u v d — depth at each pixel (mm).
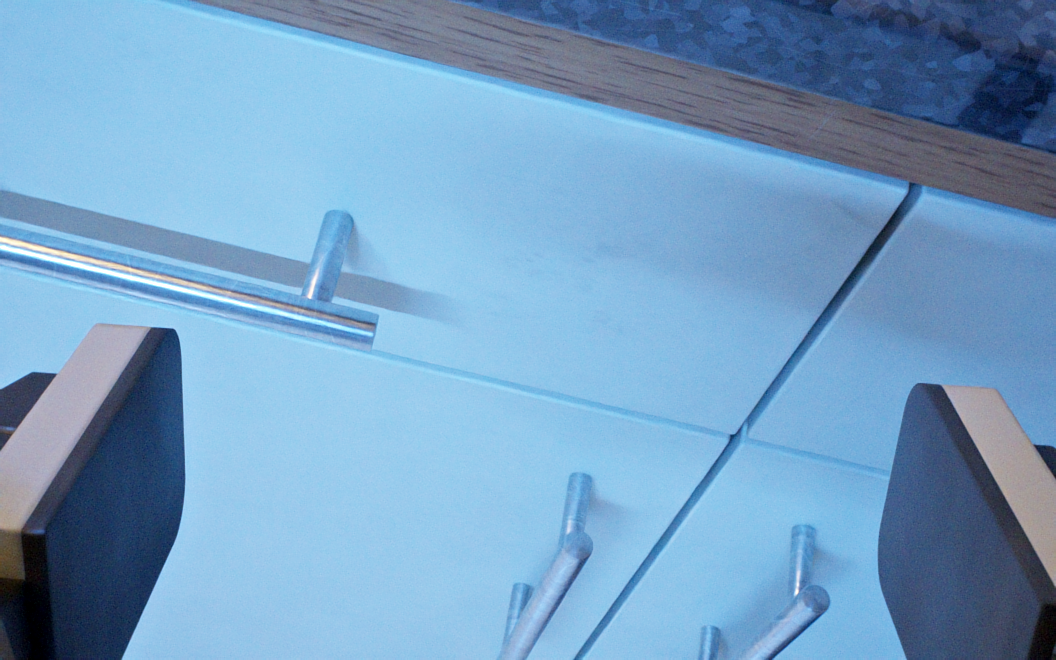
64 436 106
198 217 455
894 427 495
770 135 374
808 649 685
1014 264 407
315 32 370
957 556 113
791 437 513
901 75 318
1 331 543
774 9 307
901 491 130
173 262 481
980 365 454
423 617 735
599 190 409
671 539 605
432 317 483
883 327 444
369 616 748
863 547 580
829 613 644
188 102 406
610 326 470
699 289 443
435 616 731
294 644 808
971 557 110
